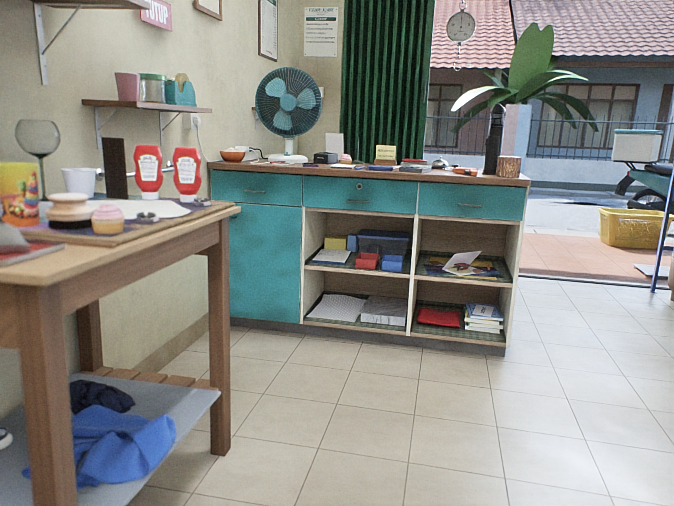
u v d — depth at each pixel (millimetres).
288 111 2798
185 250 1357
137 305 2091
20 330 888
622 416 2076
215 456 1723
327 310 2842
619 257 4784
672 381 2395
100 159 1800
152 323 2212
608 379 2383
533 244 5200
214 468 1664
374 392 2173
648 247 5194
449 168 2605
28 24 1467
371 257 2708
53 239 1036
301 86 2770
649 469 1758
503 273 2610
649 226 5173
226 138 2785
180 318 2449
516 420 2010
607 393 2254
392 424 1945
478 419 2004
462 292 2957
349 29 3929
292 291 2634
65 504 976
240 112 2941
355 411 2023
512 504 1561
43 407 914
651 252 5043
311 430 1887
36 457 941
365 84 3926
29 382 908
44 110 1543
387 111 4063
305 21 3876
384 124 4026
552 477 1690
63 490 967
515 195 2325
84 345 1733
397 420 1973
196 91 2424
